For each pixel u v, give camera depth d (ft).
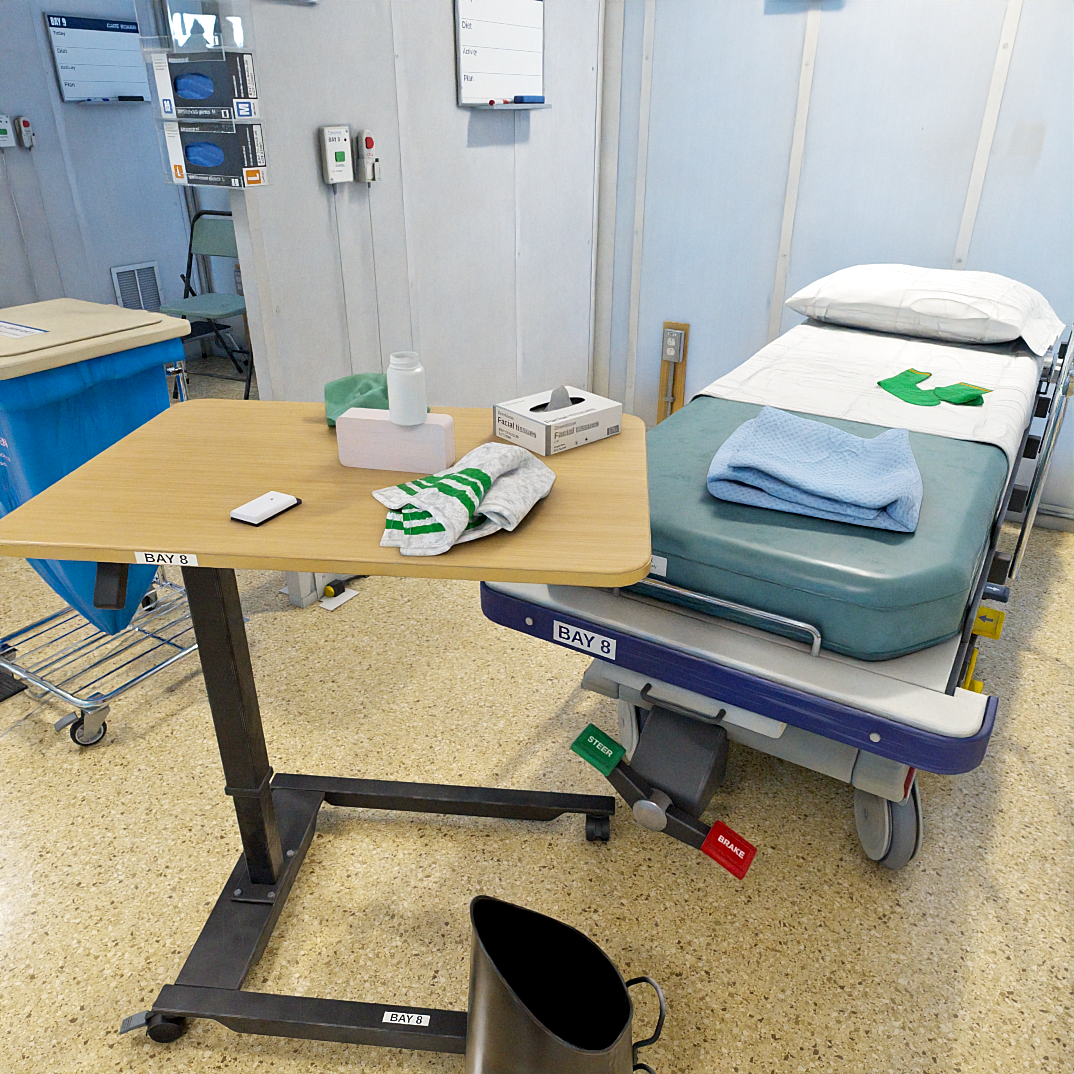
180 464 3.796
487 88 8.647
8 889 5.270
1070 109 8.302
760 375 6.727
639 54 10.195
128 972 4.772
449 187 8.572
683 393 11.549
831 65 9.205
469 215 8.956
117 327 5.859
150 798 5.962
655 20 9.956
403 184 7.988
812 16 9.116
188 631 7.838
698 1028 4.498
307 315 7.372
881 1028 4.502
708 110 10.036
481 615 8.104
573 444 3.989
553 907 5.169
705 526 4.339
